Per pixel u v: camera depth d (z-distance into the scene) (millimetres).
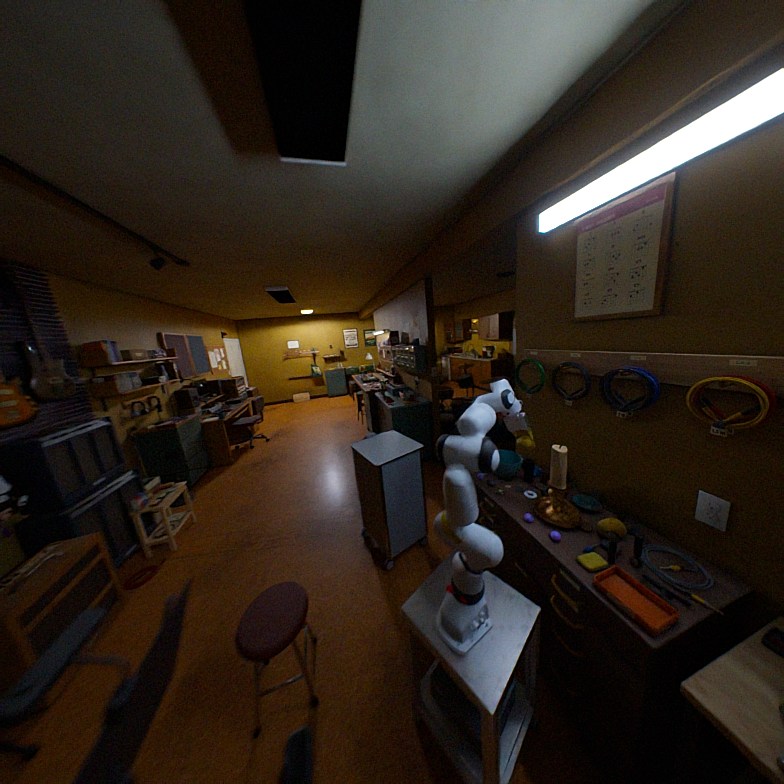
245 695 1216
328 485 2938
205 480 3339
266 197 1437
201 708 1186
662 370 887
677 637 677
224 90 829
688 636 716
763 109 605
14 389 1741
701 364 793
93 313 2596
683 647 719
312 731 1082
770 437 700
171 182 1238
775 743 516
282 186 1353
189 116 907
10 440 1764
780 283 651
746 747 517
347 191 1456
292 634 1076
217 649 1417
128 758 504
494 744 707
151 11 624
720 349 766
